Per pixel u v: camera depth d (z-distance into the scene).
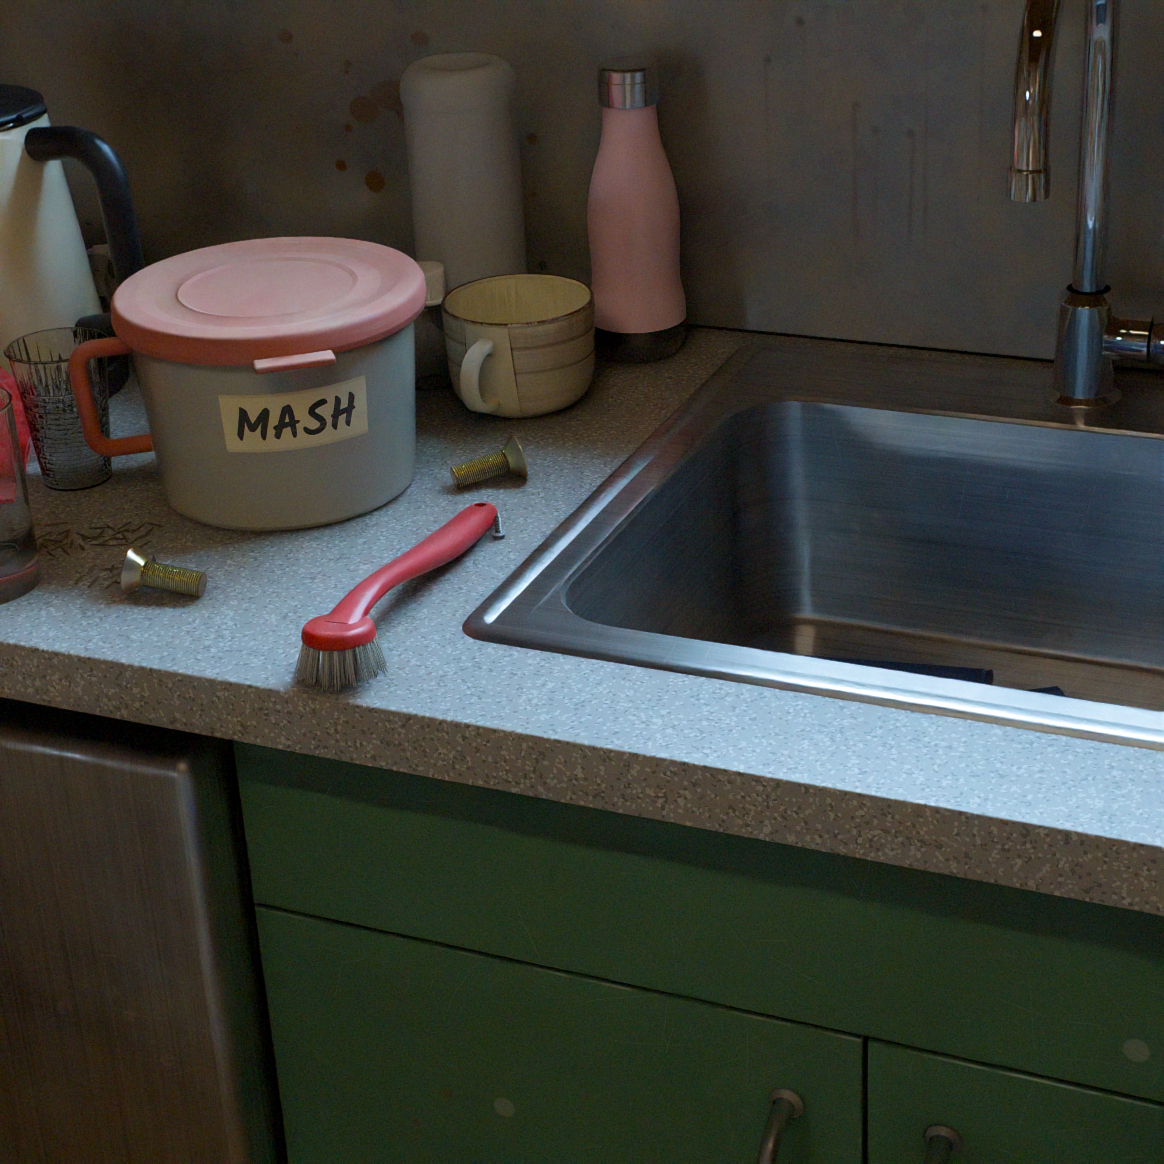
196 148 1.922
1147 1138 1.250
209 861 1.405
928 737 1.227
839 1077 1.319
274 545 1.485
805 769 1.204
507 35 1.763
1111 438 1.579
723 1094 1.360
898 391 1.660
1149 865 1.130
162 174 1.947
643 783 1.234
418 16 1.786
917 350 1.738
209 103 1.897
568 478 1.557
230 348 1.426
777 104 1.699
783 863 1.269
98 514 1.543
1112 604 1.623
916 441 1.638
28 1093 1.556
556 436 1.624
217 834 1.408
